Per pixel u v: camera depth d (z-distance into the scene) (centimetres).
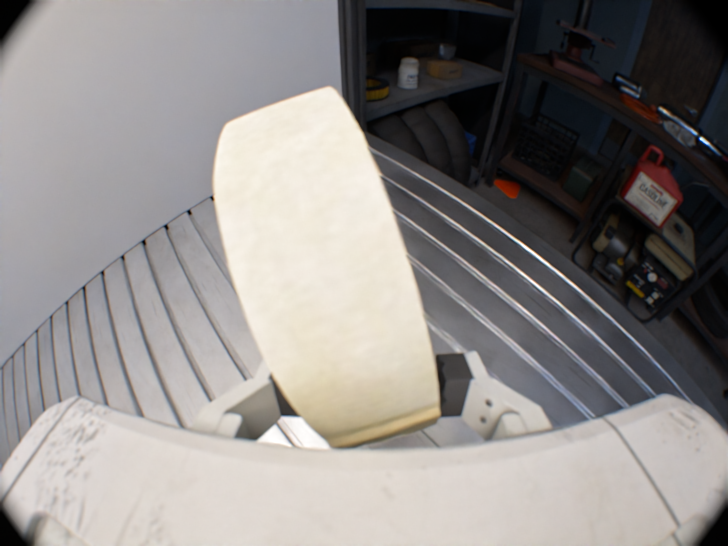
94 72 23.4
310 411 7.1
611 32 136.2
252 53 39.6
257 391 8.2
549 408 29.7
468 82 105.5
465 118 185.0
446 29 131.5
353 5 40.2
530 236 46.1
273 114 7.5
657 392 28.2
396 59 111.8
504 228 47.1
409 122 97.6
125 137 33.8
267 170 6.2
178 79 34.2
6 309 27.4
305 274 6.0
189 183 48.1
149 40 26.5
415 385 7.3
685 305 101.2
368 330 6.3
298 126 6.7
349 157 6.1
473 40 139.5
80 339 34.6
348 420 7.6
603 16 131.1
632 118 85.4
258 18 35.3
